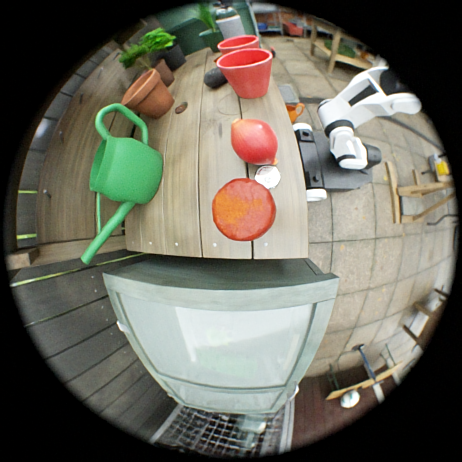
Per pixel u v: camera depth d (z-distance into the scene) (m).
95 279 0.280
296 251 0.200
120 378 0.187
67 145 0.117
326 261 0.867
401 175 0.506
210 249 0.246
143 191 0.243
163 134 0.273
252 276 0.254
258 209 0.156
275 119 0.191
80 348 0.120
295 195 0.195
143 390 0.238
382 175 0.619
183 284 0.215
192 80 0.240
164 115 0.273
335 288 0.176
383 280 0.654
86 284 0.241
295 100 0.771
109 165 0.151
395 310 0.534
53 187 0.110
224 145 0.225
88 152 0.190
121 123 0.268
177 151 0.259
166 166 0.270
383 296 0.639
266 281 0.215
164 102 0.232
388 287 0.621
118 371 0.202
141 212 0.304
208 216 0.243
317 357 0.864
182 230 0.263
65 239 0.155
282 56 0.701
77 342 0.123
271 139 0.146
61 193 0.137
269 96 0.187
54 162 0.096
